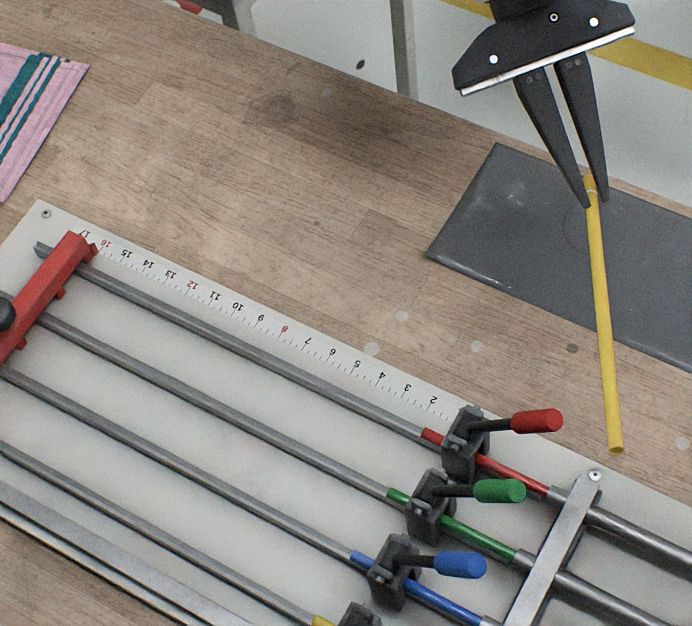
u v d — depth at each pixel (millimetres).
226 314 1082
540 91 840
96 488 1011
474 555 787
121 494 1006
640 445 997
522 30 836
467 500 975
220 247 1133
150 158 1192
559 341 1051
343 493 988
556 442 1005
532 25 836
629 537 925
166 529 987
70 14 1299
